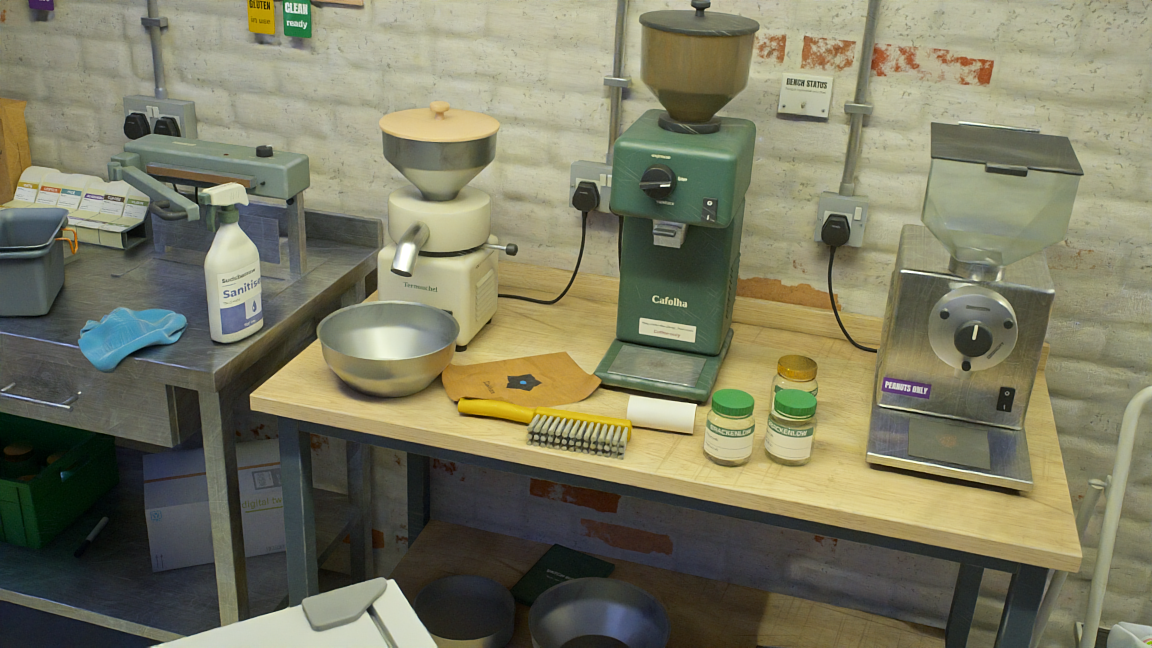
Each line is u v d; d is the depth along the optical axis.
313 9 2.245
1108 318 2.027
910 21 1.931
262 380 2.634
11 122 2.434
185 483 2.364
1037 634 2.106
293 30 2.233
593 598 2.262
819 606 2.370
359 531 2.616
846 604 2.408
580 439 1.730
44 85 2.500
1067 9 1.860
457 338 2.011
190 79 2.381
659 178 1.759
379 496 2.674
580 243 2.269
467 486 2.586
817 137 2.052
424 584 2.377
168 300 2.085
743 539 2.423
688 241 1.908
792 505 1.640
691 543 2.462
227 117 2.394
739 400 1.695
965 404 1.800
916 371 1.803
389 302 1.990
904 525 1.601
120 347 1.868
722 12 2.019
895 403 1.833
